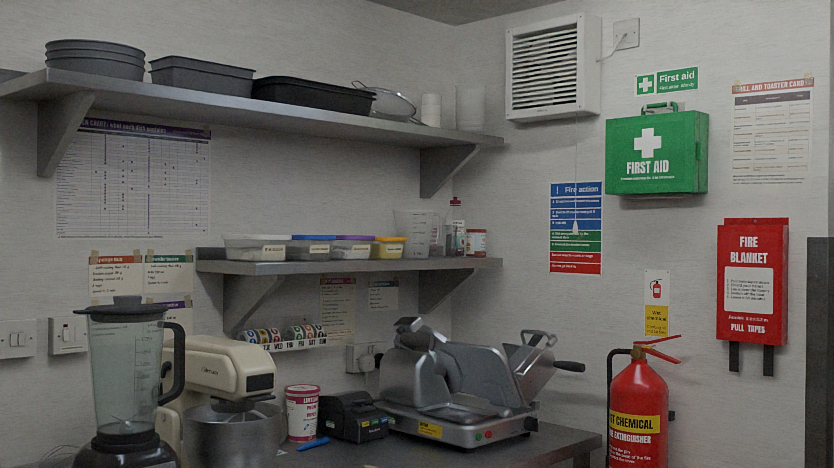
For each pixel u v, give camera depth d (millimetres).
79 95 1677
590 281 2474
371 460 2088
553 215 2569
